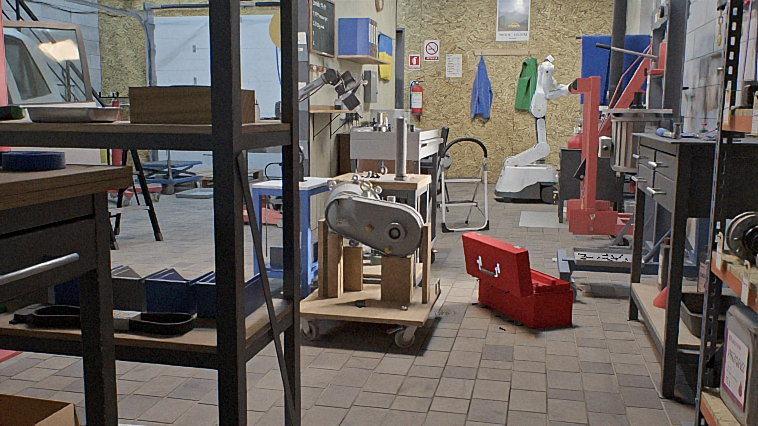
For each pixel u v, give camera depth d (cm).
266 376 256.2
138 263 441.4
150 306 150.3
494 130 942.5
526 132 933.8
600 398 239.1
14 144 133.4
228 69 121.7
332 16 595.9
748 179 228.5
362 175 364.2
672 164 238.7
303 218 351.9
